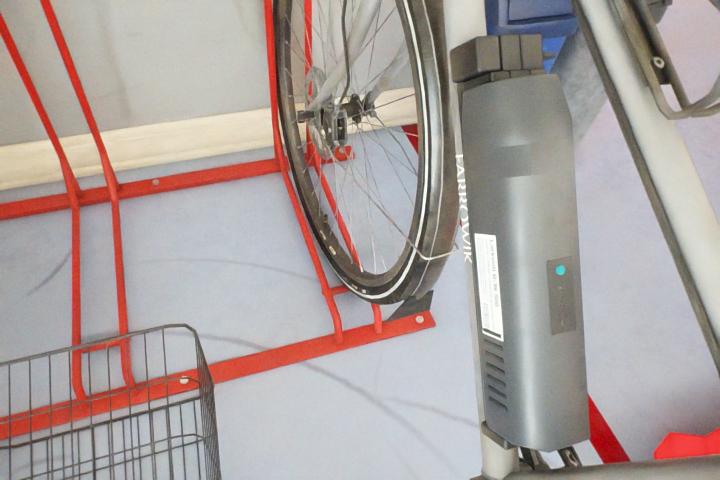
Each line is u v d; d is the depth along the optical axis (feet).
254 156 4.585
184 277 3.737
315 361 3.380
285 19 3.640
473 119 1.633
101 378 3.228
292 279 3.778
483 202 1.642
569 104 4.143
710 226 1.101
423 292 2.635
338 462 2.990
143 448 2.979
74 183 3.981
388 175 4.526
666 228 1.129
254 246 3.951
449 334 3.561
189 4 3.651
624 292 3.867
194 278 3.737
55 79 3.744
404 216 4.231
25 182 4.192
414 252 2.491
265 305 3.627
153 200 4.190
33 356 2.326
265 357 3.357
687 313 3.778
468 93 1.653
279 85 3.985
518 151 1.514
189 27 3.767
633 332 3.651
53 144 3.693
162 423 3.074
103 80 3.857
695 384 3.424
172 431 3.048
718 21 6.655
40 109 3.477
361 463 2.993
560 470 1.671
